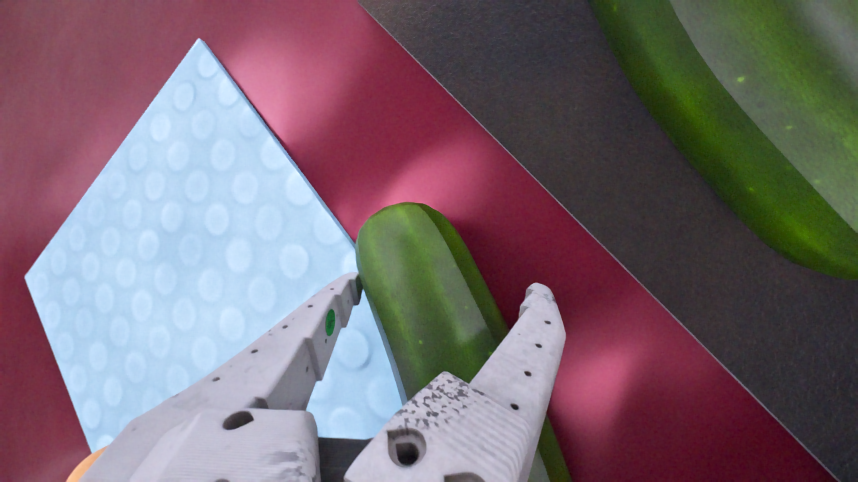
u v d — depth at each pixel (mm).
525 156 129
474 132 139
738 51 75
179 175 192
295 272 161
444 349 95
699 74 81
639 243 114
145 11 218
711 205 108
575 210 122
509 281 131
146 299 195
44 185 245
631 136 117
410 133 149
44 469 225
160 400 186
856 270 74
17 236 253
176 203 191
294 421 51
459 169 141
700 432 108
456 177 141
